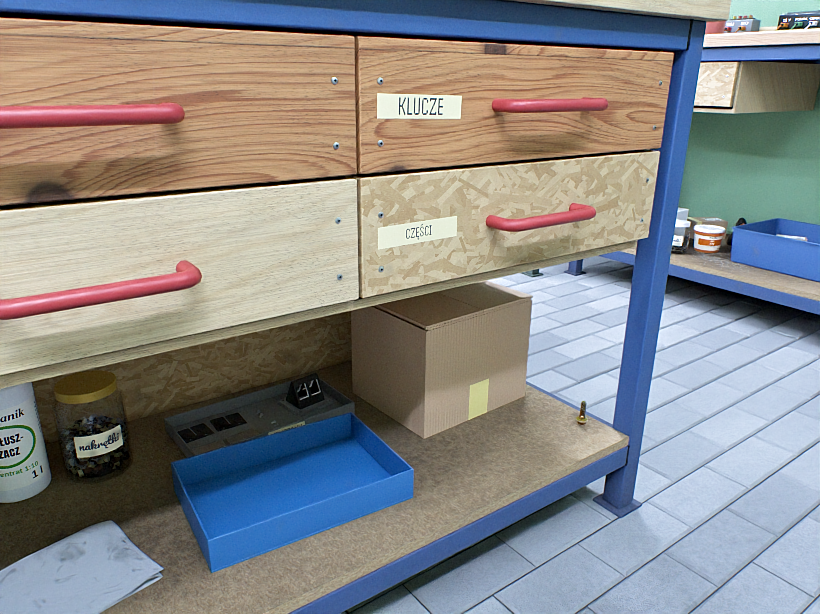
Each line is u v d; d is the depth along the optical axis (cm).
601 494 121.4
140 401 118.6
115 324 55.0
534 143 78.1
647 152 91.9
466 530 91.9
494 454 106.1
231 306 60.8
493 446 108.5
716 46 195.7
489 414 118.8
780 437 142.6
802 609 96.6
